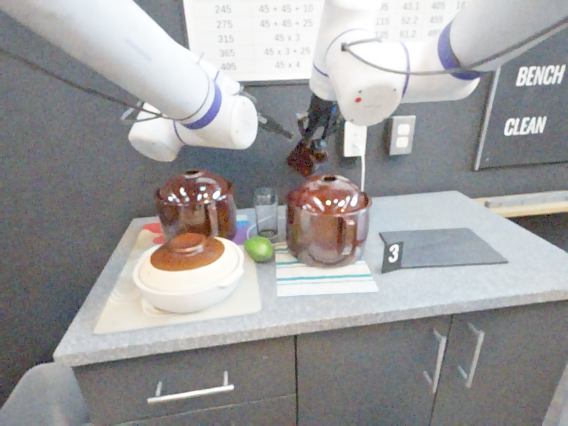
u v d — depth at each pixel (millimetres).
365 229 789
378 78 524
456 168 1202
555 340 821
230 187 938
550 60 1084
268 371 720
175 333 627
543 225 1365
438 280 751
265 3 908
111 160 1012
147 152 733
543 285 726
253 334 641
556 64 1092
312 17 938
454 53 503
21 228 1053
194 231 848
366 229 795
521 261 810
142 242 942
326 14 613
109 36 395
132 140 699
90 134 975
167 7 882
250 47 944
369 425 846
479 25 446
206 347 668
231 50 940
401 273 778
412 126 1057
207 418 748
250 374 715
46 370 1238
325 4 610
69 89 923
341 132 1066
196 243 696
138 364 659
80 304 1190
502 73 1077
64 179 1014
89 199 1049
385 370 774
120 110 962
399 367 778
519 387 875
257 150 1067
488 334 778
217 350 675
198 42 920
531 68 1084
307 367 733
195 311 677
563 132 1195
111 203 1064
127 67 436
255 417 771
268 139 1058
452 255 824
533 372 858
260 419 776
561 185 1300
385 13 962
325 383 762
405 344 750
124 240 960
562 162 1259
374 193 1192
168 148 699
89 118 958
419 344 757
